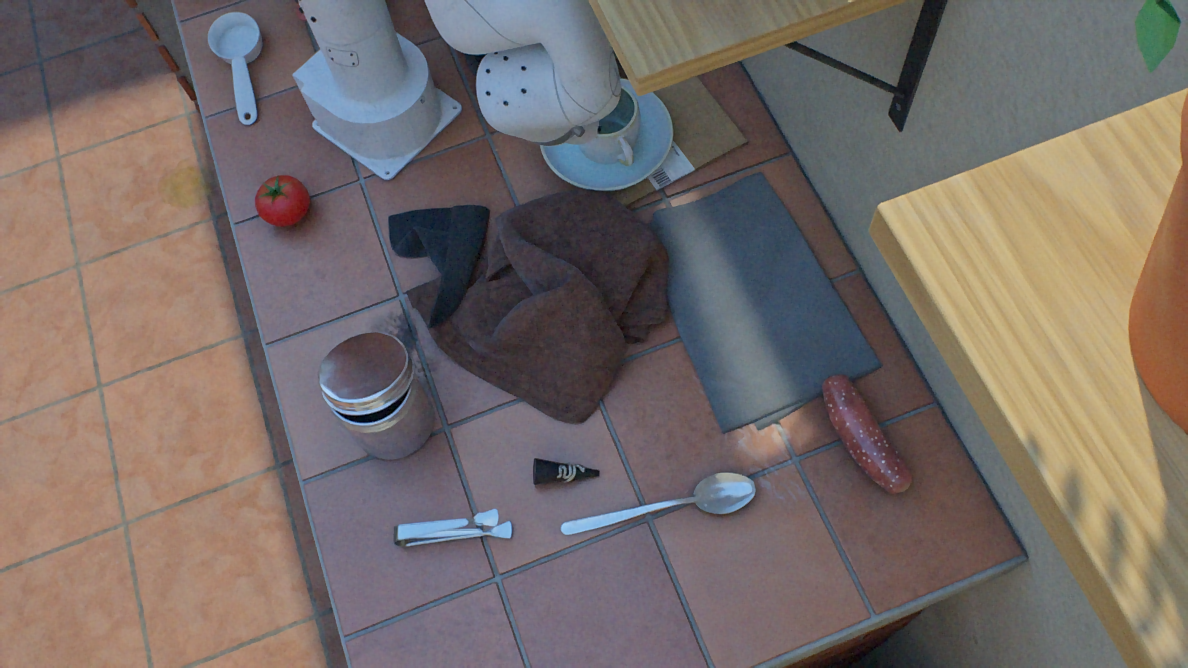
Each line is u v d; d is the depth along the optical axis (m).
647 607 0.938
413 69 1.128
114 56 2.408
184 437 1.979
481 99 0.878
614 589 0.947
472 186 1.149
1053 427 0.326
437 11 0.805
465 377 1.049
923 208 0.363
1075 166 0.366
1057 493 0.317
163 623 1.827
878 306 1.051
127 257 2.165
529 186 1.143
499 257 1.075
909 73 0.823
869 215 1.009
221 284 2.120
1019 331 0.341
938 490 0.965
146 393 2.025
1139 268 0.347
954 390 0.966
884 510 0.961
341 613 0.955
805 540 0.954
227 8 1.290
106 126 2.320
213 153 1.198
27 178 2.272
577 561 0.960
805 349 1.032
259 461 1.947
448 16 0.803
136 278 2.141
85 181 2.258
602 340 0.998
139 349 2.068
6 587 1.876
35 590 1.869
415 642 0.939
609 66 0.860
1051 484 0.318
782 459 0.989
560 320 0.997
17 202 2.246
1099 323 0.340
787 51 1.059
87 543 1.901
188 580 1.858
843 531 0.955
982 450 0.955
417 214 1.133
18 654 1.822
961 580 0.931
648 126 1.149
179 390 2.023
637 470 0.994
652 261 1.061
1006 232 0.357
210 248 2.160
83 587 1.866
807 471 0.982
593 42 0.829
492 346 1.020
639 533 0.967
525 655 0.930
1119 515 0.313
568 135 0.950
